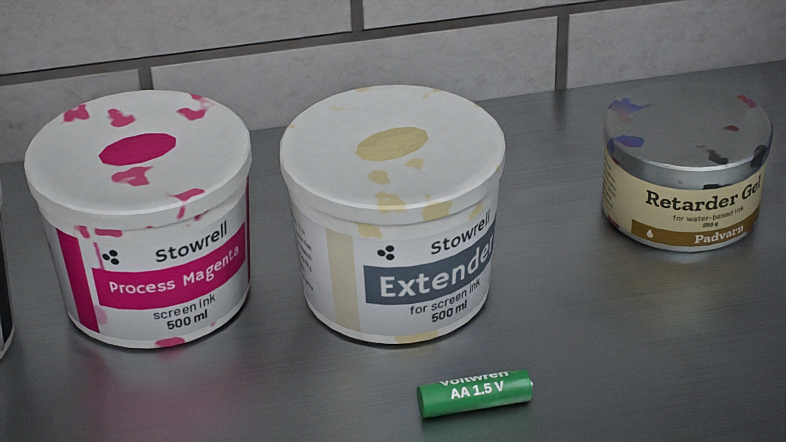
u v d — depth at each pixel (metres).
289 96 0.897
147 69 0.869
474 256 0.735
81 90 0.868
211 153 0.733
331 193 0.702
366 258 0.715
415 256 0.713
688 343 0.744
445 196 0.698
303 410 0.714
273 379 0.731
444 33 0.894
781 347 0.740
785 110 0.904
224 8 0.857
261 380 0.731
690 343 0.744
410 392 0.722
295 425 0.706
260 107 0.897
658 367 0.731
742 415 0.704
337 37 0.882
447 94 0.767
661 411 0.707
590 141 0.884
